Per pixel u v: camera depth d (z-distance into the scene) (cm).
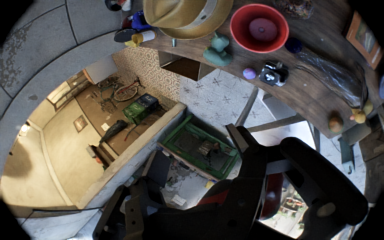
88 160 174.8
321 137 78.3
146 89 241.5
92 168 167.4
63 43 18.9
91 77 197.1
